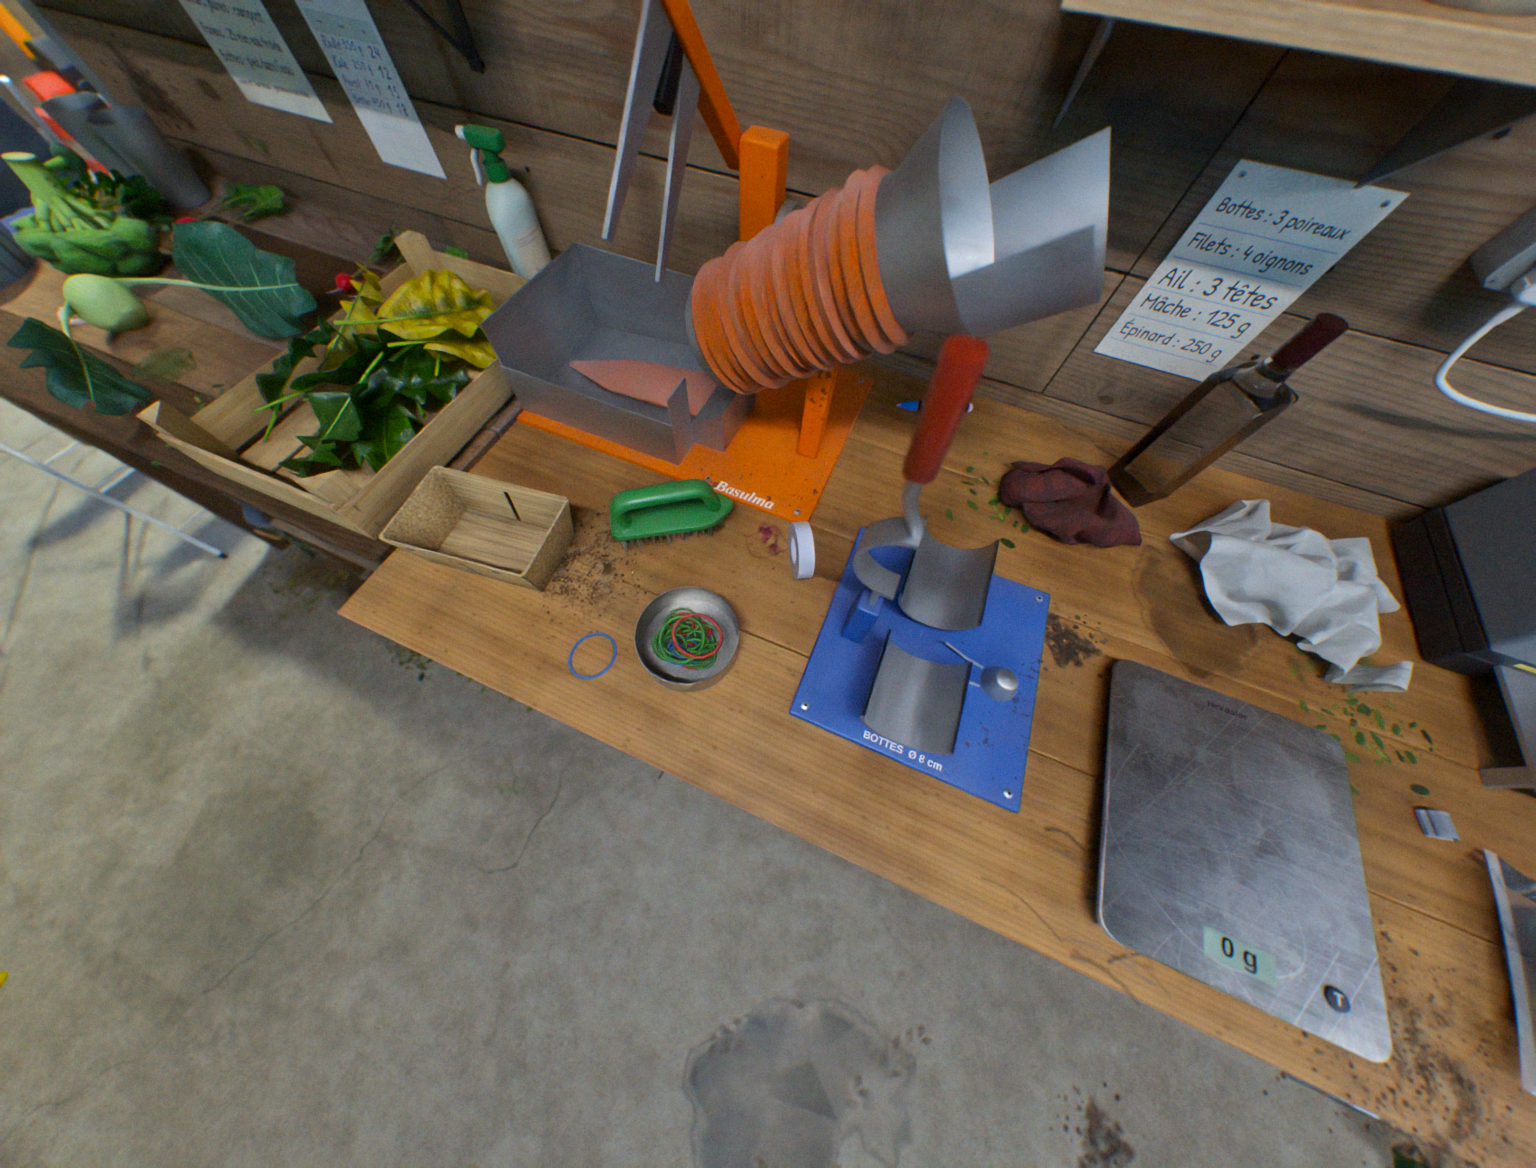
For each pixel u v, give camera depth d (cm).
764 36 51.4
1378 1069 39.0
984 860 45.2
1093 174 38.5
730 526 62.4
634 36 55.8
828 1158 96.0
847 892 117.6
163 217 94.0
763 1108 99.2
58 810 120.6
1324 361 55.2
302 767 127.1
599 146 67.9
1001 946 113.4
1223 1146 98.6
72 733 129.3
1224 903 41.6
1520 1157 36.9
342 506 55.4
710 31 52.8
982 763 48.4
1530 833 47.8
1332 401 58.0
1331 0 29.8
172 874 114.9
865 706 45.2
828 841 45.6
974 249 44.9
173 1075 98.8
